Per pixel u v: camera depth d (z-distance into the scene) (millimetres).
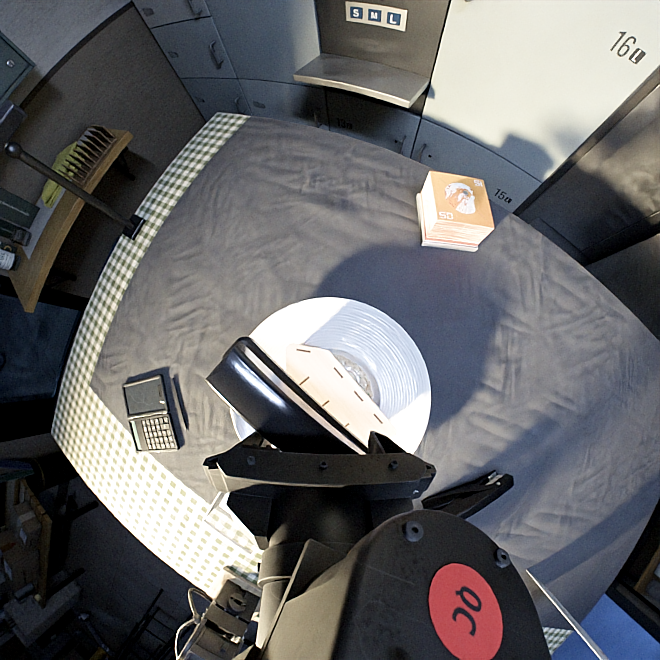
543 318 371
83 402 437
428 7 261
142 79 623
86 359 448
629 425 317
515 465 345
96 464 416
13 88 218
